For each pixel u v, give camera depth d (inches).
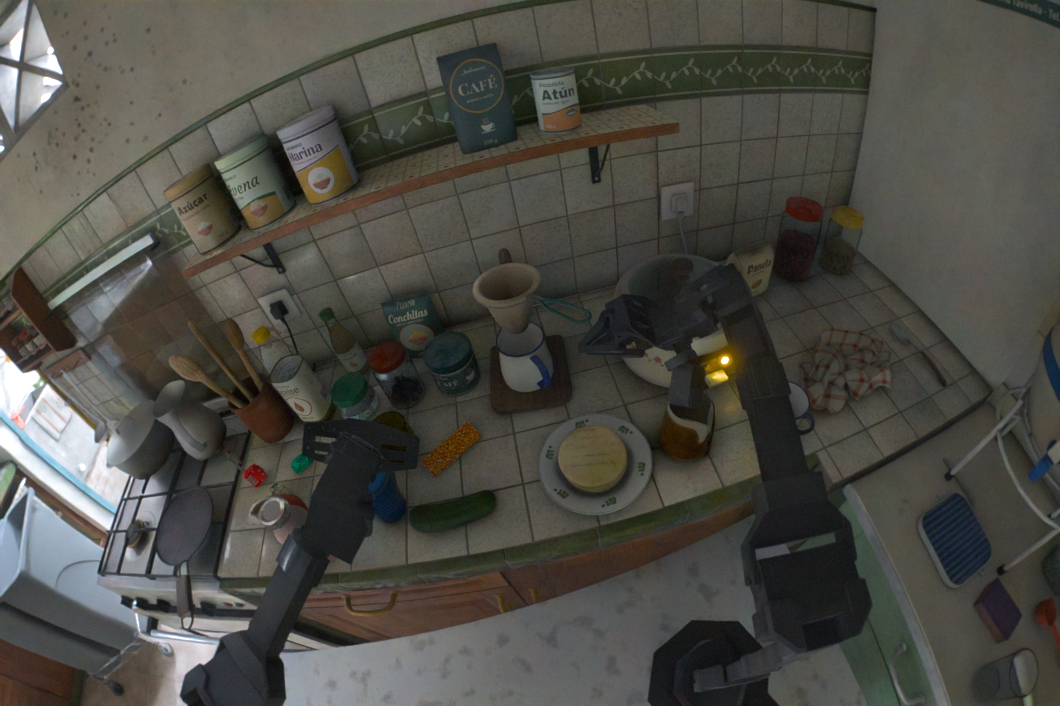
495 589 30.58
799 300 33.60
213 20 19.06
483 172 30.87
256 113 24.32
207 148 24.98
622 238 36.60
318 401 33.43
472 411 32.94
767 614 9.66
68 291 27.94
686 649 21.91
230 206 26.55
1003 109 13.60
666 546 29.96
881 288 32.18
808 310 32.52
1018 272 16.78
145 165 24.16
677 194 33.61
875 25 22.20
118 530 30.14
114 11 15.52
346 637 40.74
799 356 29.44
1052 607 8.79
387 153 28.67
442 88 25.98
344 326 38.84
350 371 38.01
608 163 31.53
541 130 26.10
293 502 26.90
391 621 35.87
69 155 21.18
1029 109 11.27
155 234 28.30
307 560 13.77
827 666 18.11
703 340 25.36
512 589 31.18
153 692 44.44
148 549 29.82
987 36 11.92
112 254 28.15
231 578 25.62
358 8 21.31
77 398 38.62
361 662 25.25
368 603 30.54
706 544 26.89
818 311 32.22
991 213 18.20
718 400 28.67
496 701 22.27
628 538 24.60
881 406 24.24
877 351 25.90
